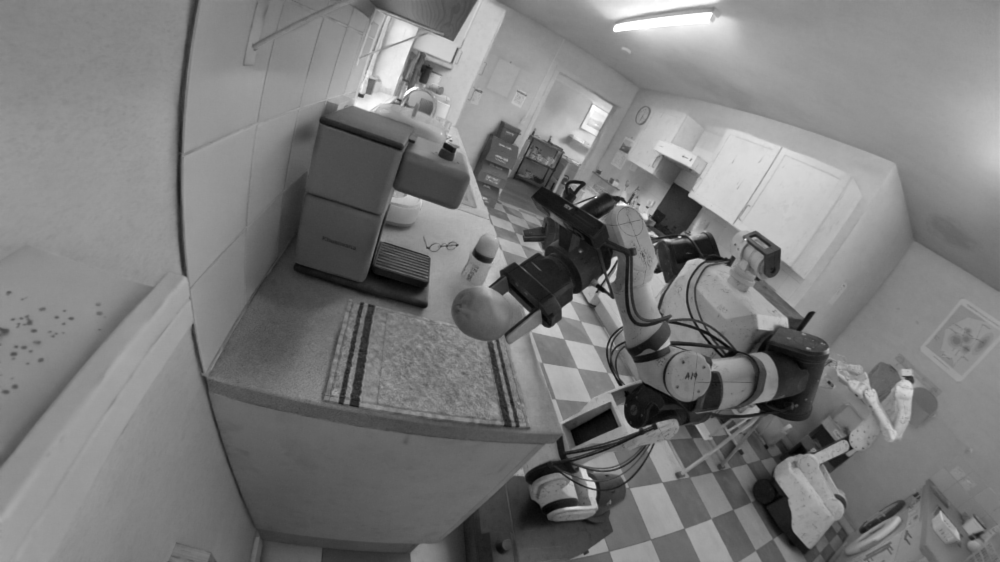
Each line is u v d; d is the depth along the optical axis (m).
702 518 1.557
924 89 0.756
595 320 3.081
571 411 1.932
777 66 1.501
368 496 0.608
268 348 0.437
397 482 0.582
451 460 0.557
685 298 0.691
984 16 0.374
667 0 1.590
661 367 0.477
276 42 0.293
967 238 1.215
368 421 0.450
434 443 0.513
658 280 2.515
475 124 4.141
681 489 1.707
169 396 0.267
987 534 0.848
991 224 0.934
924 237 1.731
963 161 0.841
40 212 0.094
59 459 0.051
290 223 0.625
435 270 0.836
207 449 0.380
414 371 0.540
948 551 0.681
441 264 0.873
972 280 1.445
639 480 1.660
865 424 1.435
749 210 2.113
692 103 3.217
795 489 1.615
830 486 1.589
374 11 0.629
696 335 0.643
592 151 4.638
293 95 0.410
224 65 0.218
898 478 1.620
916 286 1.876
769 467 2.246
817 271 1.793
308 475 0.525
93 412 0.066
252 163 0.358
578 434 0.900
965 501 1.128
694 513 1.573
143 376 0.096
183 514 0.294
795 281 1.929
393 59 1.739
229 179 0.310
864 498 1.807
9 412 0.050
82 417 0.061
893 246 1.881
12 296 0.071
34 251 0.089
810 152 1.938
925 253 1.832
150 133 0.167
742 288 0.618
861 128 1.370
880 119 1.154
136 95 0.140
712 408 0.449
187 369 0.306
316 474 0.526
